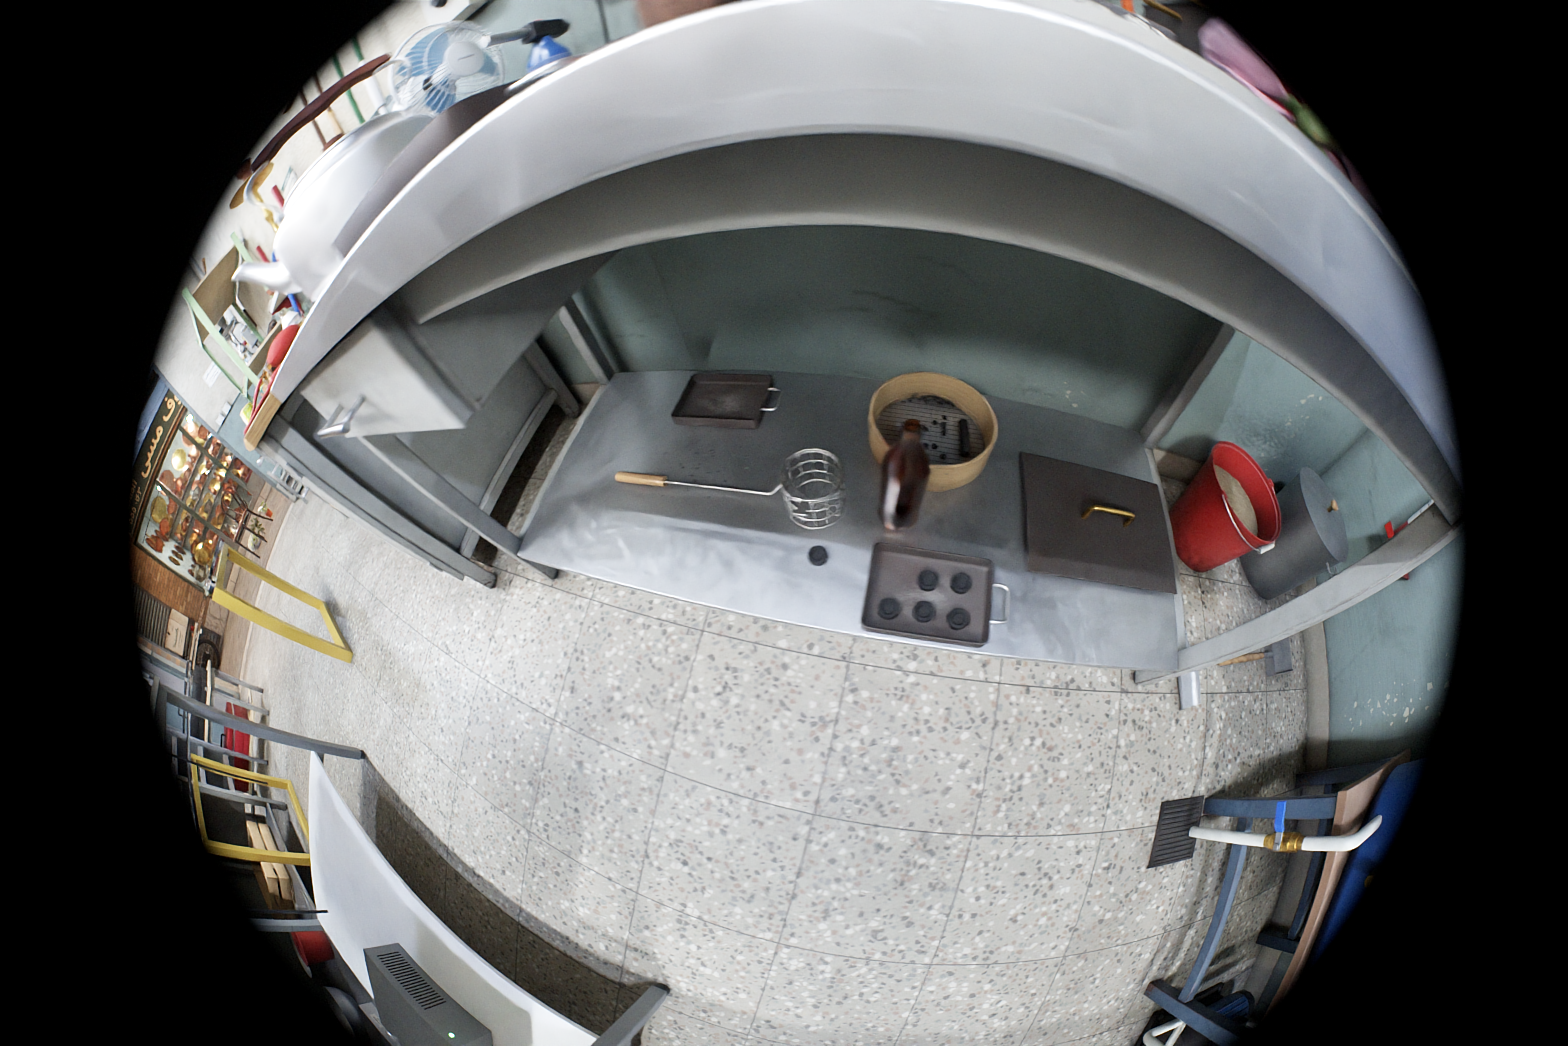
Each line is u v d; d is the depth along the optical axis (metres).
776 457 0.776
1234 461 0.587
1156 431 0.647
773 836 0.610
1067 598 0.582
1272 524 0.486
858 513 0.701
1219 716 0.527
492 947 0.448
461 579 0.799
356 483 0.473
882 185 0.092
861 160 0.085
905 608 0.615
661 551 0.716
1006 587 0.582
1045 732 0.625
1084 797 0.546
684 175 0.096
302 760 0.660
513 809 0.647
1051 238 0.089
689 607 0.833
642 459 0.822
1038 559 0.603
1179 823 0.446
